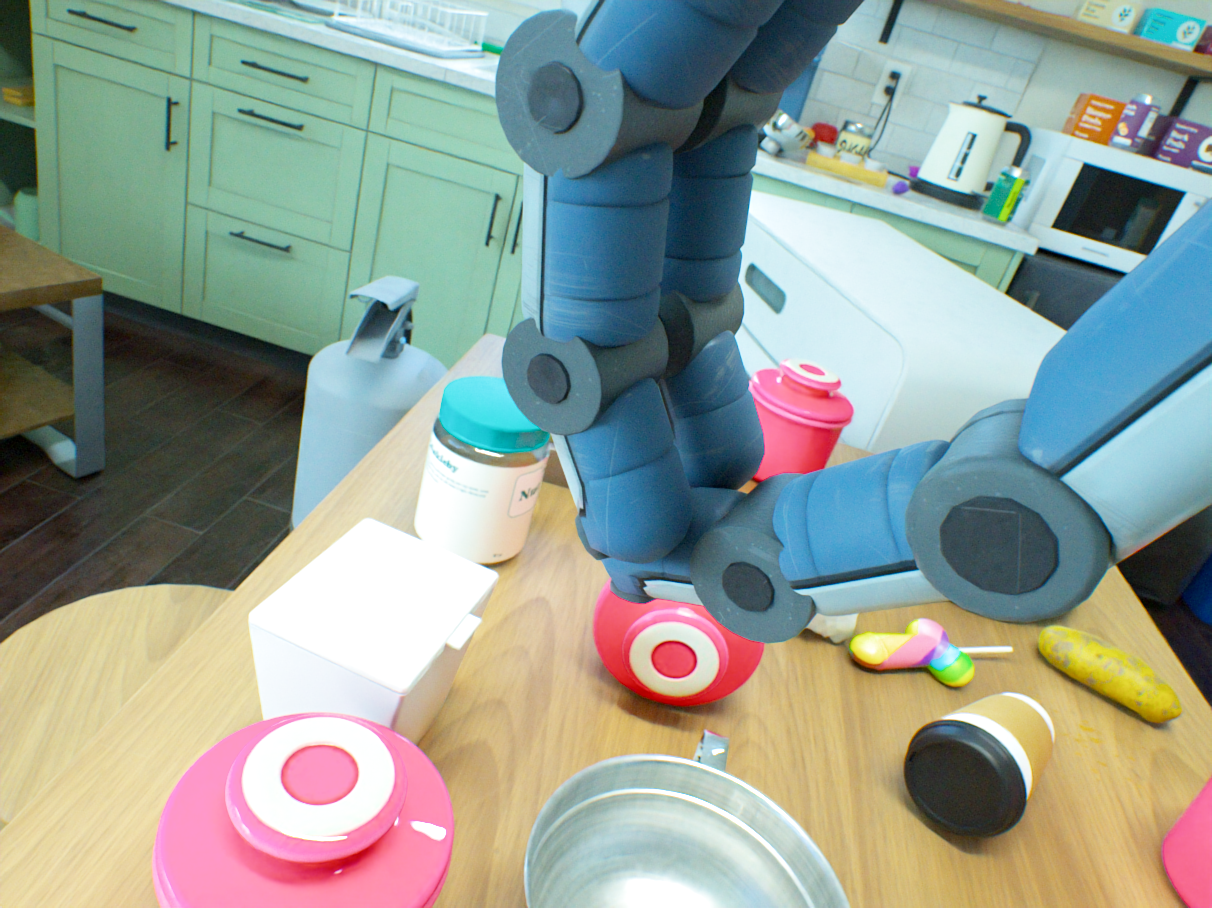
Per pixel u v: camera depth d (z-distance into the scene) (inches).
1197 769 23.49
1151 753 23.60
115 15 78.70
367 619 14.97
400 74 75.99
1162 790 22.33
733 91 4.16
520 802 17.08
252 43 77.20
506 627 21.57
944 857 18.54
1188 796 22.38
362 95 77.36
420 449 28.13
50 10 79.61
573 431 4.32
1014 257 73.04
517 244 80.17
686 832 15.23
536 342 4.24
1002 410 4.01
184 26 77.65
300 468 47.44
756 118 4.55
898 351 38.39
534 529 25.72
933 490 3.71
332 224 83.09
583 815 14.55
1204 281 2.93
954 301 47.43
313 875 10.93
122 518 66.05
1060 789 21.38
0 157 100.11
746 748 19.95
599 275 3.93
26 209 94.16
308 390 45.44
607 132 3.53
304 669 14.47
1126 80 86.85
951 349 38.71
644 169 3.76
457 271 83.12
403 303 44.76
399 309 44.79
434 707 17.39
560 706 19.66
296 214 83.35
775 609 4.52
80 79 81.90
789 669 22.90
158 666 32.50
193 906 10.39
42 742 28.45
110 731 16.14
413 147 78.52
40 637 32.11
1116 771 22.54
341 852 10.68
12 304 57.64
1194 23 78.57
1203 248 2.96
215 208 84.64
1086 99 79.61
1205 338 2.92
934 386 38.22
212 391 86.16
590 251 3.87
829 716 21.64
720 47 3.36
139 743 16.07
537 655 20.96
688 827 15.22
